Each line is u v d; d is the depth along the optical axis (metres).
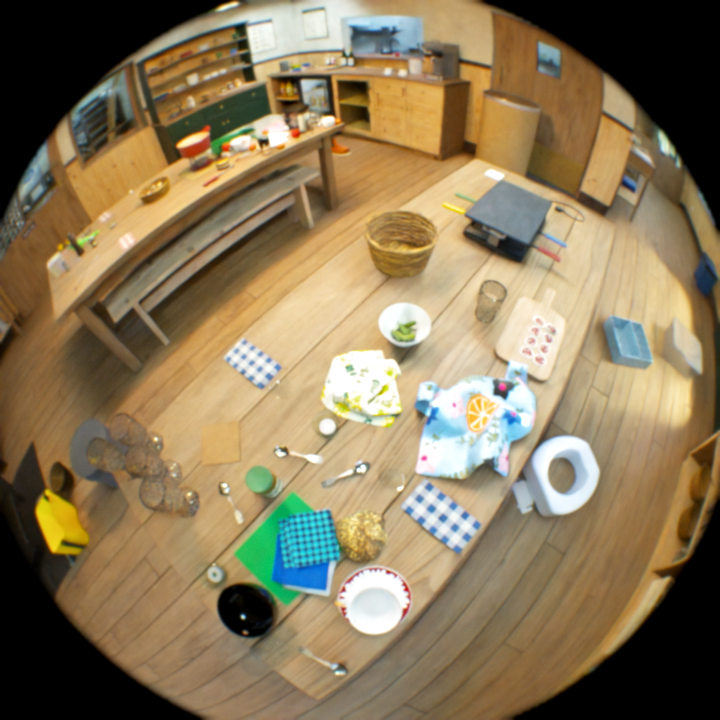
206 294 2.113
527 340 0.868
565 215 1.230
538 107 1.983
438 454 0.735
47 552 1.136
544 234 1.063
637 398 1.513
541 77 1.789
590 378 1.612
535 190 1.338
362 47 3.649
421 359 0.882
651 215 2.620
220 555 0.651
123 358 1.678
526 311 0.925
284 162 1.837
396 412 0.793
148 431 0.815
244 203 1.898
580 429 1.470
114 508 1.377
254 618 0.555
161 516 0.691
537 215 1.041
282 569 0.622
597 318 1.825
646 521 1.137
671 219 2.673
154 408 1.687
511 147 2.298
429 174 2.784
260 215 2.069
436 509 0.677
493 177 1.380
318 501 0.710
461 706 0.796
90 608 1.002
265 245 2.328
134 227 1.411
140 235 1.352
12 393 1.827
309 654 0.515
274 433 0.800
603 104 1.516
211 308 2.040
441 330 0.927
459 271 1.044
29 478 1.414
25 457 1.500
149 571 1.211
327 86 2.793
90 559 1.196
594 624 0.905
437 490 0.699
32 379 1.882
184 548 0.651
